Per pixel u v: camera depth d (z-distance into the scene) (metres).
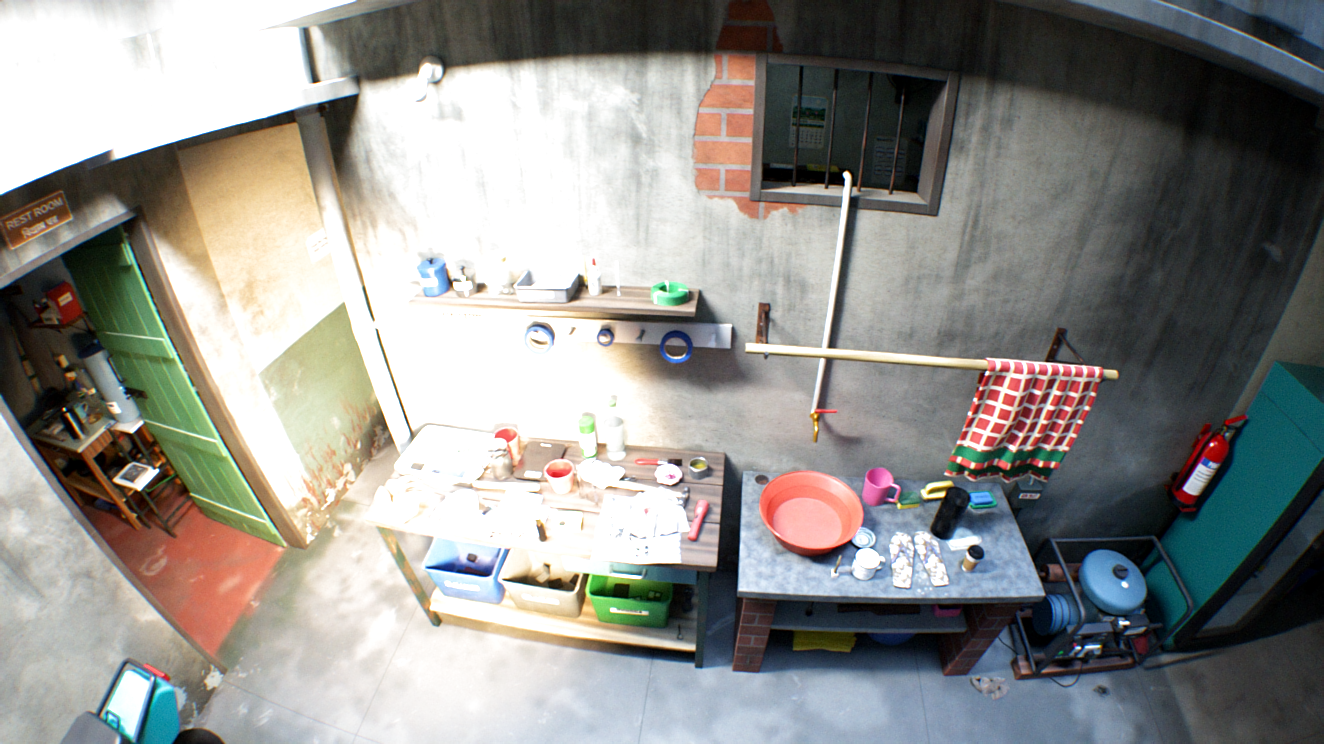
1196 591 1.837
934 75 1.310
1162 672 1.895
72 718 1.149
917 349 1.825
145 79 1.422
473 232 1.781
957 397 1.915
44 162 0.952
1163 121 1.219
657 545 1.809
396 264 1.886
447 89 1.500
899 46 1.285
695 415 2.117
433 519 1.863
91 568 1.365
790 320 1.831
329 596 2.447
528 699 2.085
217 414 2.121
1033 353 1.762
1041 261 1.566
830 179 4.362
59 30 0.998
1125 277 1.534
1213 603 1.712
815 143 4.270
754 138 1.497
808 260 1.698
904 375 1.893
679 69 1.411
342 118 1.572
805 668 2.200
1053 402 1.501
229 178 1.986
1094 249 1.505
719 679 2.175
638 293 1.777
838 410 2.019
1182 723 1.659
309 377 2.718
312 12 1.115
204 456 2.343
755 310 1.826
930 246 1.608
